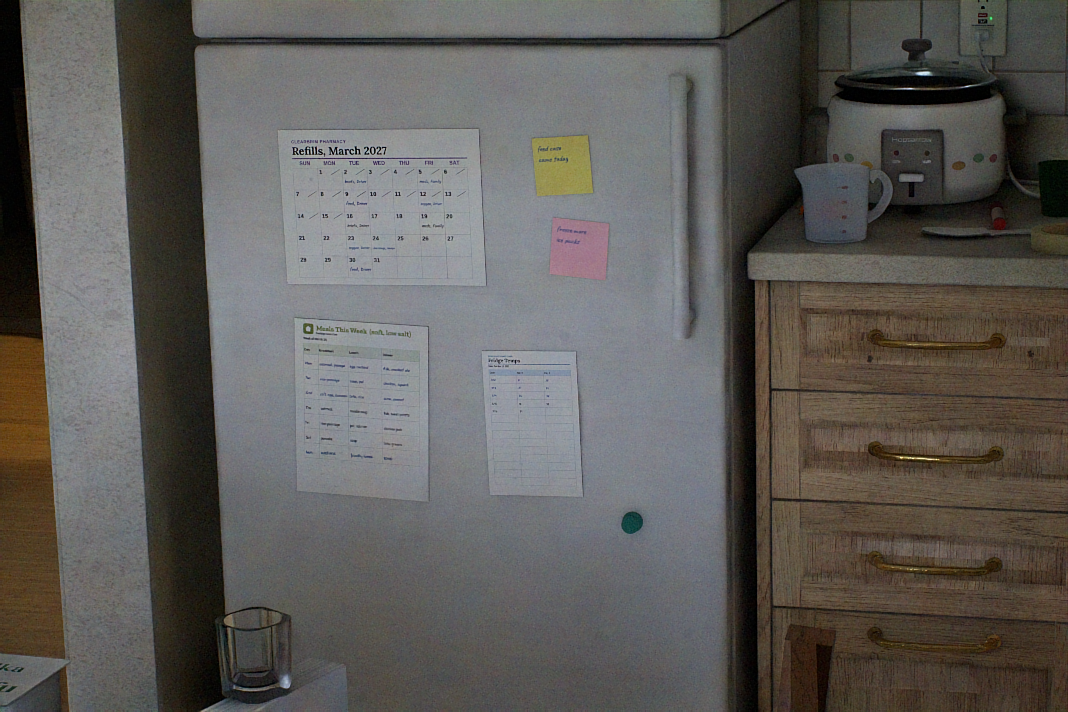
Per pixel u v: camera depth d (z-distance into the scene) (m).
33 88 3.507
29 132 3.529
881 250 3.456
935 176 3.649
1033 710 3.553
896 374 3.491
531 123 3.422
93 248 3.538
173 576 3.725
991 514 3.501
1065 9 3.890
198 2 3.501
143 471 3.596
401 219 3.495
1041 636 3.522
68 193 3.529
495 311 3.493
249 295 3.578
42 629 4.871
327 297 3.549
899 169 3.656
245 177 3.540
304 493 3.624
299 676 2.044
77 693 3.700
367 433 3.577
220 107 3.526
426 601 3.614
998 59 3.931
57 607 4.994
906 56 3.965
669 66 3.359
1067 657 3.519
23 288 8.006
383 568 3.619
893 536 3.545
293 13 3.470
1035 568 3.504
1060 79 3.915
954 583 3.539
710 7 3.328
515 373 3.504
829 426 3.538
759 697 3.643
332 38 3.536
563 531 3.539
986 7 3.913
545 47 3.399
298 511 3.632
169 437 3.694
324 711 2.049
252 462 3.633
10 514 5.617
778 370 3.530
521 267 3.470
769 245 3.510
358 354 3.555
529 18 3.391
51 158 3.524
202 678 3.845
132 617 3.650
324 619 3.660
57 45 3.485
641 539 3.514
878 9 3.960
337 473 3.602
